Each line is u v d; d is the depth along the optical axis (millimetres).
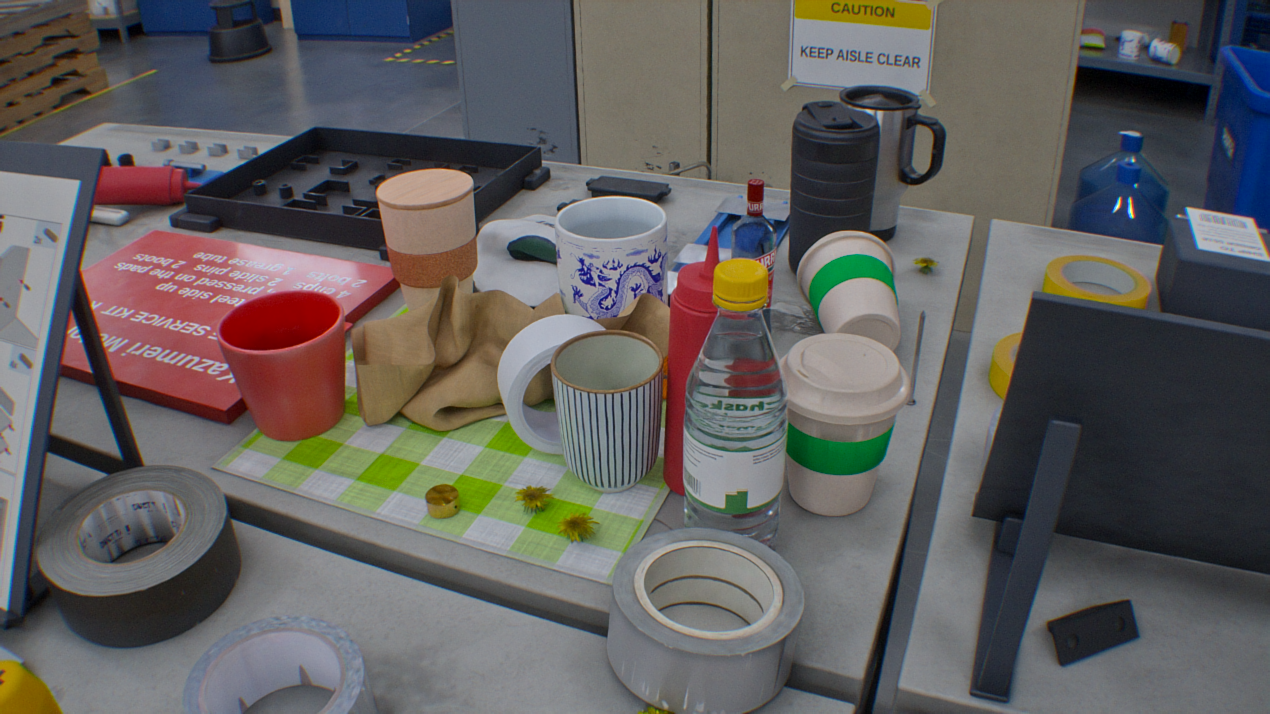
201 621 619
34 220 623
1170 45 4192
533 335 739
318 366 758
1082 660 568
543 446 757
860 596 628
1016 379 461
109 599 572
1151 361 403
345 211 1199
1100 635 573
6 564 604
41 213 621
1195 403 423
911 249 1079
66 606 585
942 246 1084
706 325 641
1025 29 2175
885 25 2300
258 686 560
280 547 684
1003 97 2275
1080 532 637
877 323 841
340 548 709
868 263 873
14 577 602
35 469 601
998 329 921
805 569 653
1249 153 2142
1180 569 629
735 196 1223
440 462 765
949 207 2467
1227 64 2352
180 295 1005
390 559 691
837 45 2371
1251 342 362
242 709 553
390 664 589
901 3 2258
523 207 1212
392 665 589
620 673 559
